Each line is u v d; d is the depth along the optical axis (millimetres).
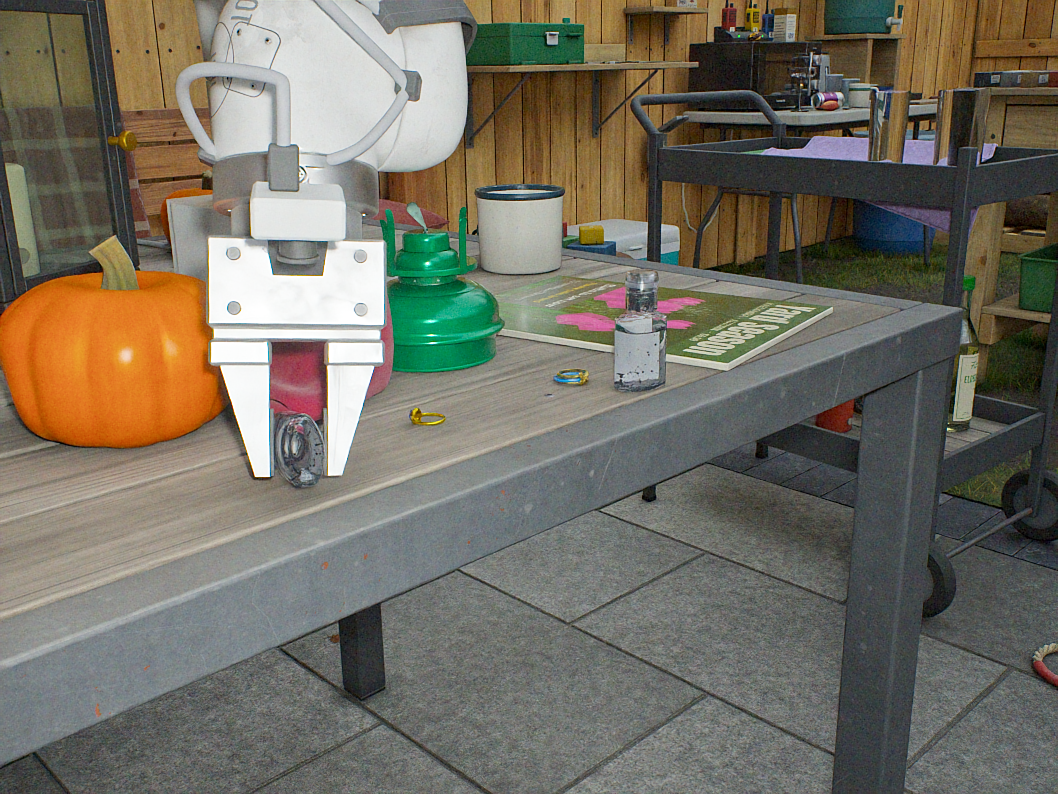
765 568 2041
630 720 1577
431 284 717
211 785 1452
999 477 2456
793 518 2261
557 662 1732
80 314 547
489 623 1856
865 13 4589
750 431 677
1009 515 2163
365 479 527
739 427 667
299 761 1498
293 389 609
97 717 399
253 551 451
